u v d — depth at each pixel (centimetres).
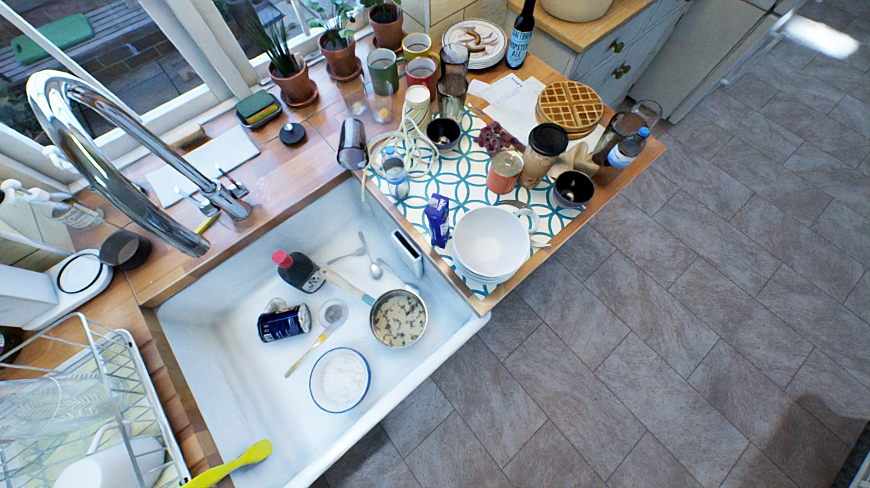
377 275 95.4
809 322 146.7
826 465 124.9
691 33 157.1
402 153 81.7
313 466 58.5
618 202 174.5
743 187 176.5
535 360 142.9
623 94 182.4
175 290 71.2
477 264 60.8
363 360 78.6
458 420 134.1
